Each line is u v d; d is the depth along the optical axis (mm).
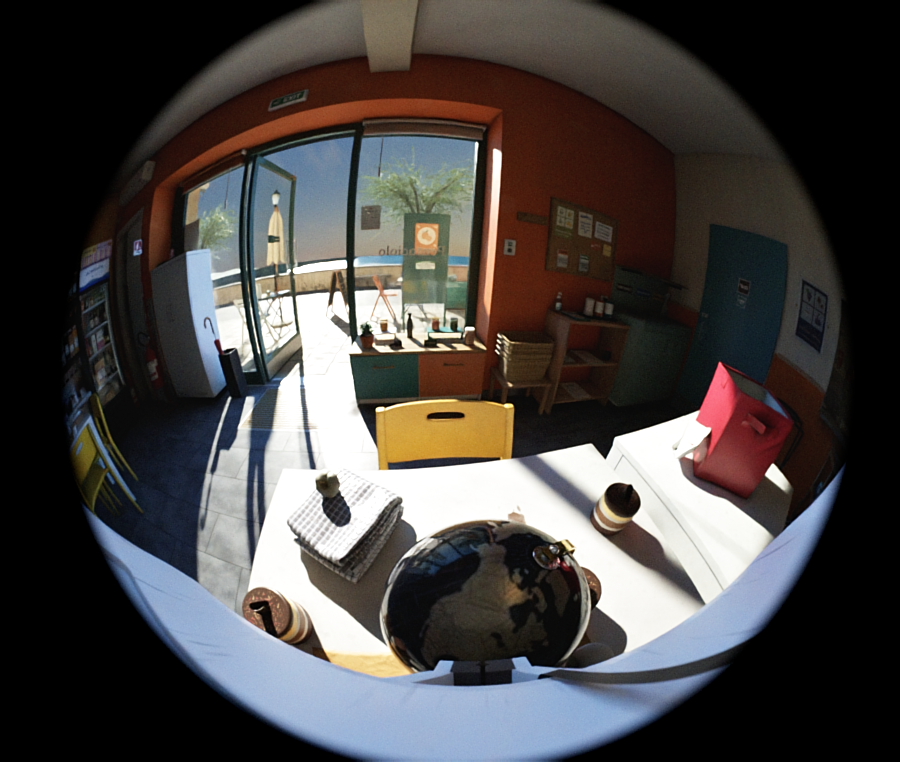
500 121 1237
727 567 176
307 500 348
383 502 363
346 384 2304
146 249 766
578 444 1701
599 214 1645
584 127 1245
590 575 243
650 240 1831
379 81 869
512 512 434
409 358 1888
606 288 1997
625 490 359
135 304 934
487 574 132
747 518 251
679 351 1922
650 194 1591
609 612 220
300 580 255
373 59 632
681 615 149
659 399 2164
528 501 459
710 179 1018
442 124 1407
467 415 745
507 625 98
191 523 664
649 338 1743
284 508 375
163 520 532
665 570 255
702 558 254
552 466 548
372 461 1473
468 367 2019
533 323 2025
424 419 729
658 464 522
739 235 959
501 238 1666
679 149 1146
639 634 158
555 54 585
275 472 1239
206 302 1510
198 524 690
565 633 95
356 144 1380
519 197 1535
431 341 1976
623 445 607
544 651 84
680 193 1519
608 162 1424
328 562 263
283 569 262
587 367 2355
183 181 807
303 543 303
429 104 1117
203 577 440
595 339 2223
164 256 1081
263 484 1131
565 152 1373
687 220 1582
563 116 1191
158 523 484
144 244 721
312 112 914
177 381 1495
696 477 449
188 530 613
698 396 1793
